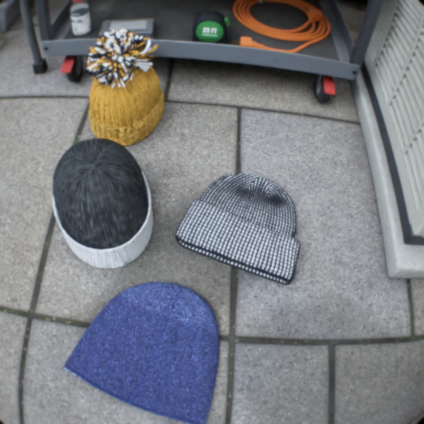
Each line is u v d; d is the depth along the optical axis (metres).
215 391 0.598
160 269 0.701
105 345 0.610
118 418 0.560
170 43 0.797
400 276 0.707
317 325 0.666
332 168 0.847
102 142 0.639
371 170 0.843
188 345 0.622
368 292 0.703
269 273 0.685
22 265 0.681
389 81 0.800
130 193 0.635
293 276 0.692
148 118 0.821
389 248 0.724
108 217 0.618
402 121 0.739
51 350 0.607
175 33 0.876
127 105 0.749
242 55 0.816
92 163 0.592
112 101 0.737
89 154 0.603
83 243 0.655
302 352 0.640
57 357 0.602
